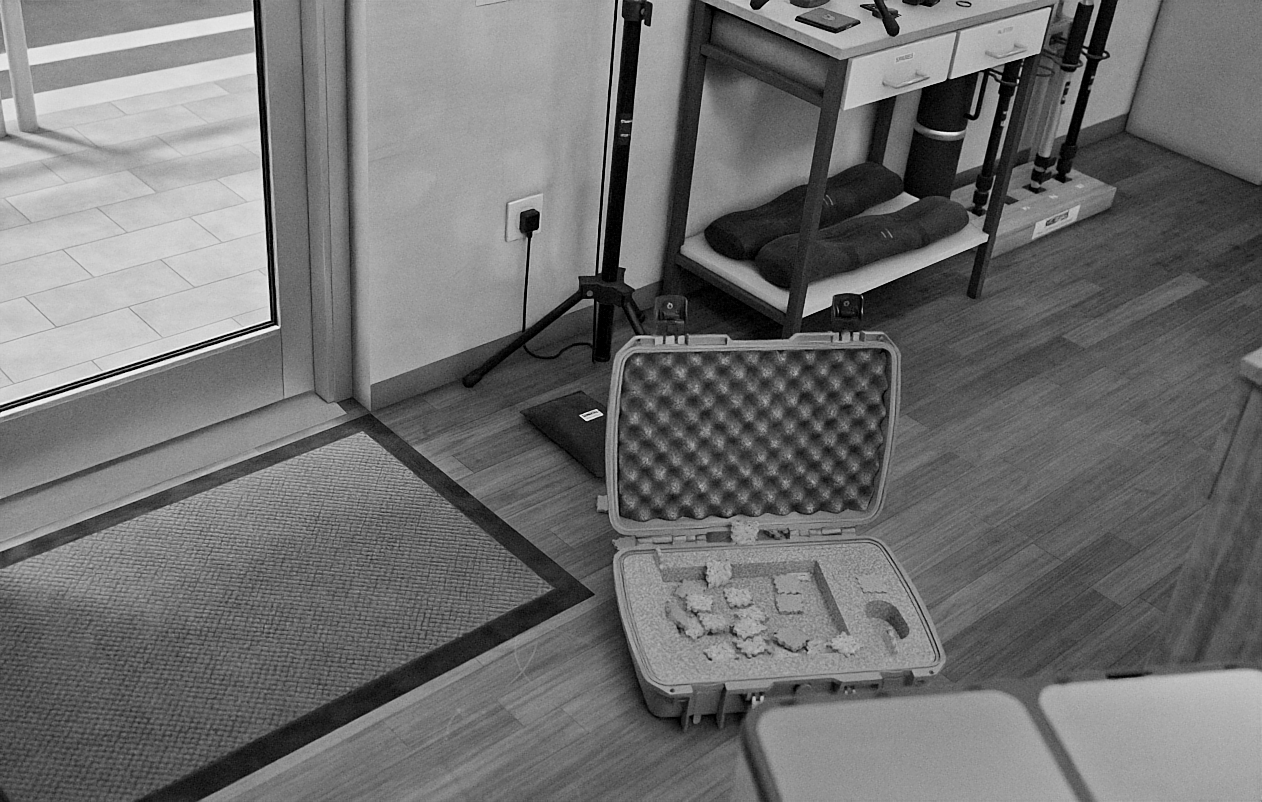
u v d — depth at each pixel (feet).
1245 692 4.573
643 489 7.768
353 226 8.543
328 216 8.439
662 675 7.036
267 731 6.836
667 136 9.834
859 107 11.201
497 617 7.648
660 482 7.814
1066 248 12.087
